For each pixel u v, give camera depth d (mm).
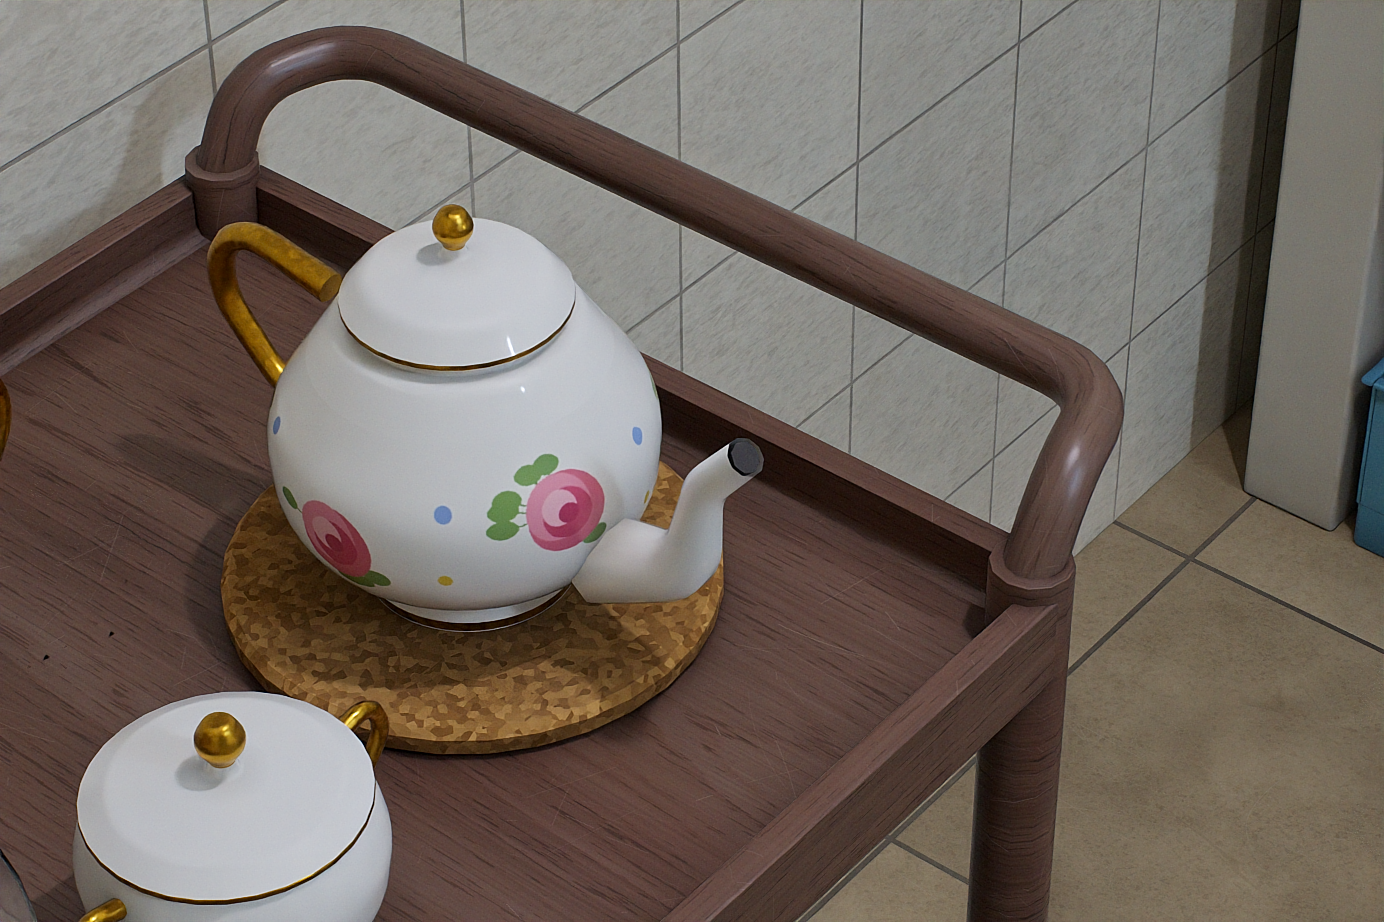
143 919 1059
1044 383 1255
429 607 1190
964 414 2144
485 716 1193
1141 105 2166
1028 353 1257
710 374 1888
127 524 1289
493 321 1154
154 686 1223
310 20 1506
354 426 1164
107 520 1291
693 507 1145
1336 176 2214
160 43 1437
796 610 1251
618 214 1755
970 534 1248
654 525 1192
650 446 1197
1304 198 2240
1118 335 2273
